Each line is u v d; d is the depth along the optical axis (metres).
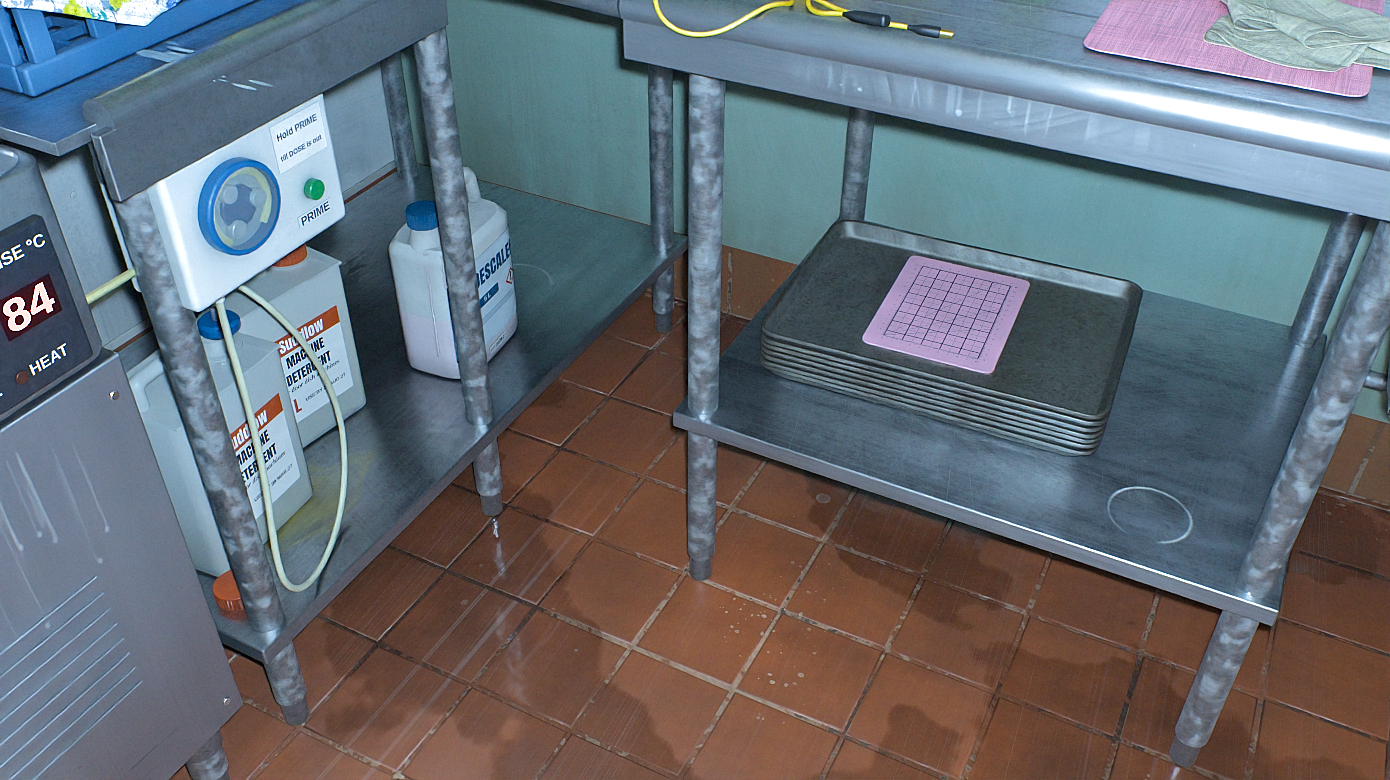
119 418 1.107
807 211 2.095
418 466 1.675
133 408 1.119
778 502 1.891
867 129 1.827
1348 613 1.715
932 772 1.504
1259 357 1.668
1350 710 1.580
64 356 1.019
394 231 2.185
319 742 1.534
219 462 1.275
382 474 1.661
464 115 2.344
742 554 1.802
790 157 2.051
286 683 1.497
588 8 1.237
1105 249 1.875
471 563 1.783
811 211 2.091
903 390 1.540
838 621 1.698
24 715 1.107
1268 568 1.286
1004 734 1.548
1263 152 1.000
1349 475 1.892
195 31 1.144
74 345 1.025
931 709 1.578
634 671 1.627
